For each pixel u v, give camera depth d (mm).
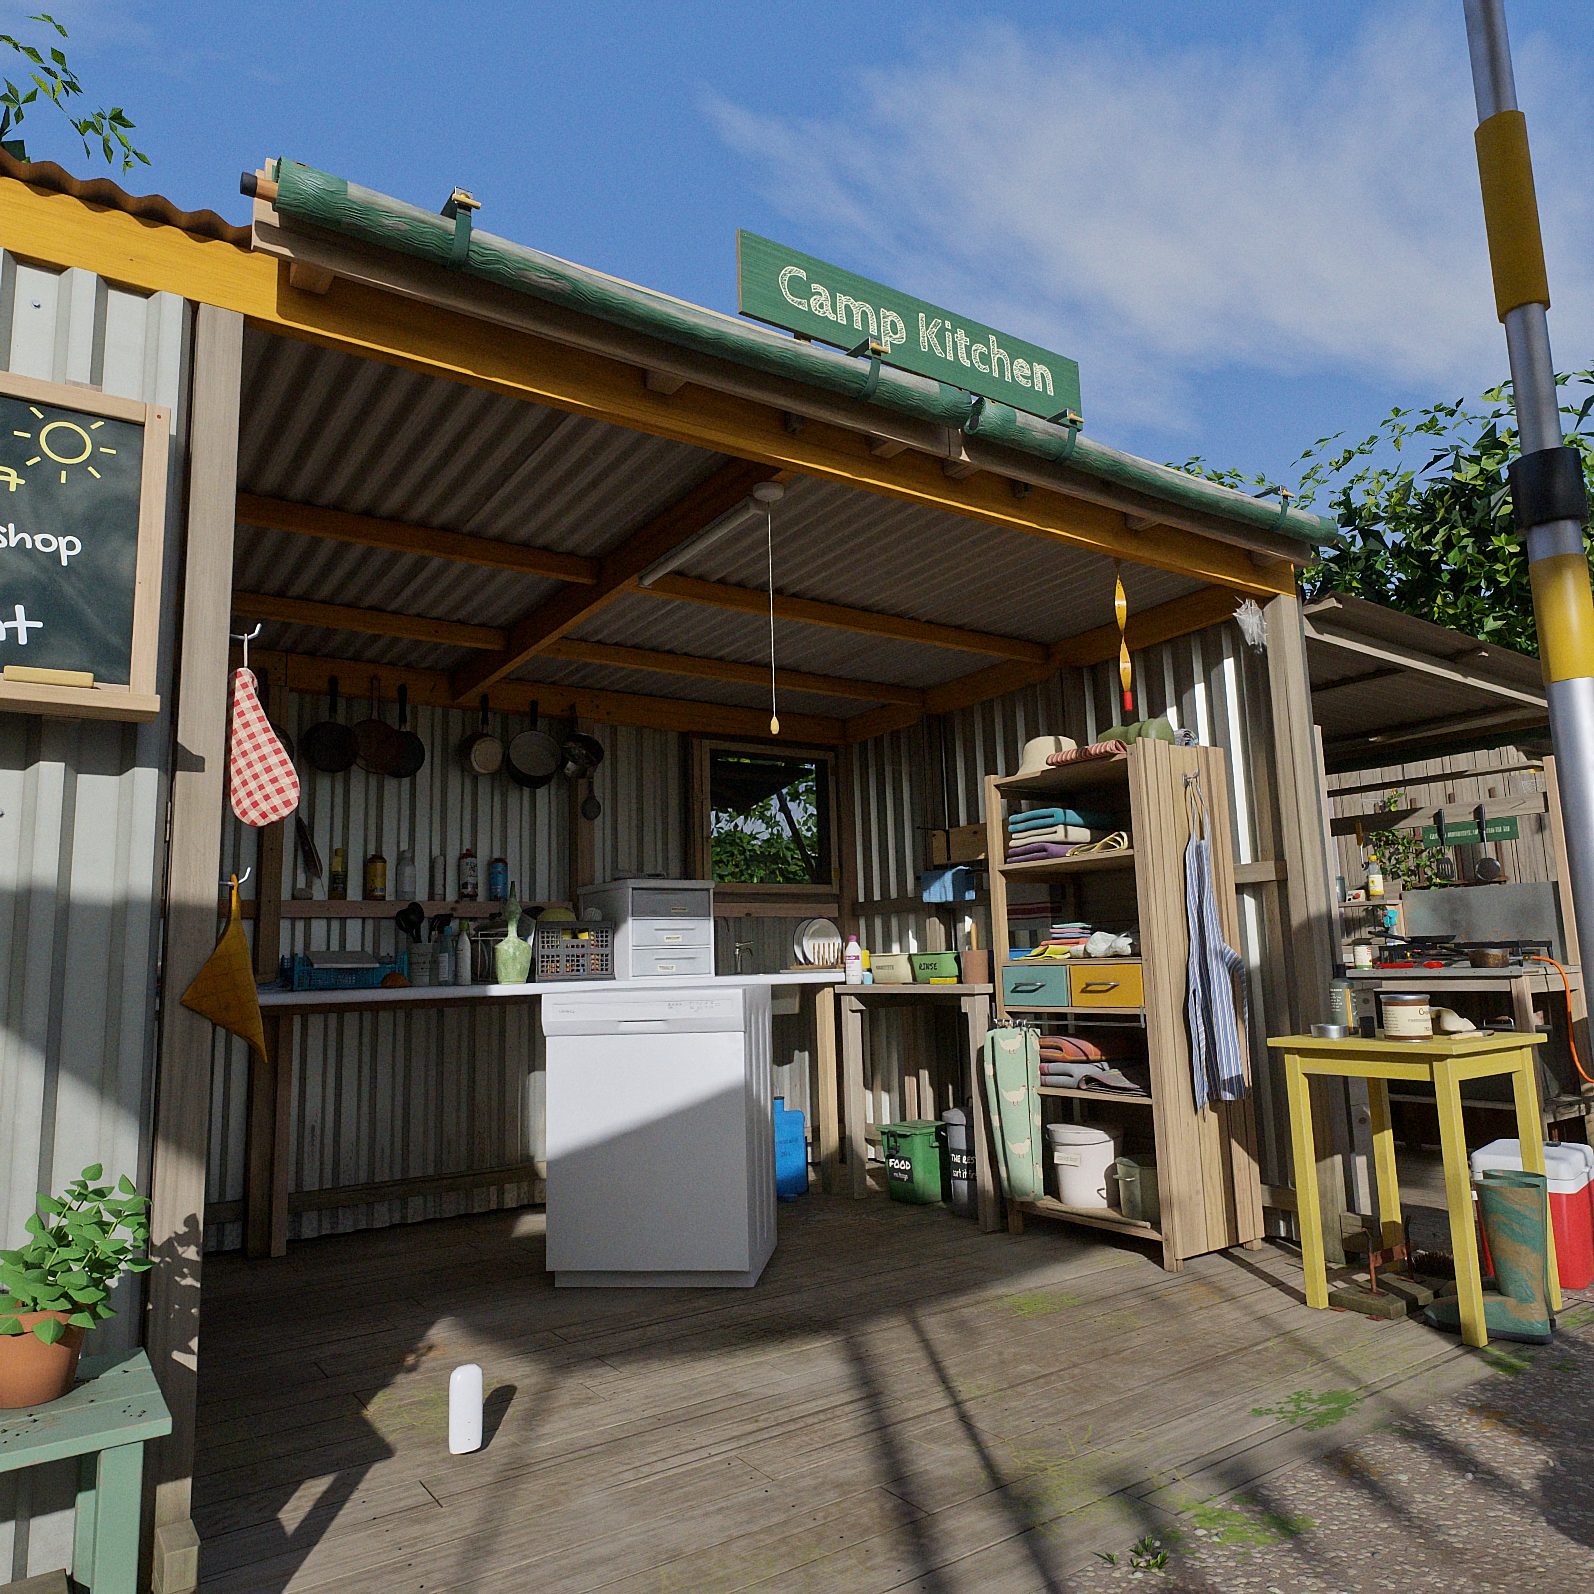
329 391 2548
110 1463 1359
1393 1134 5521
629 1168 3416
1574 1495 1975
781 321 2587
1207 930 3581
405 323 2175
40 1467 1647
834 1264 3638
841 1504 2025
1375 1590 1702
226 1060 4085
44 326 1850
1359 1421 2313
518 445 2835
